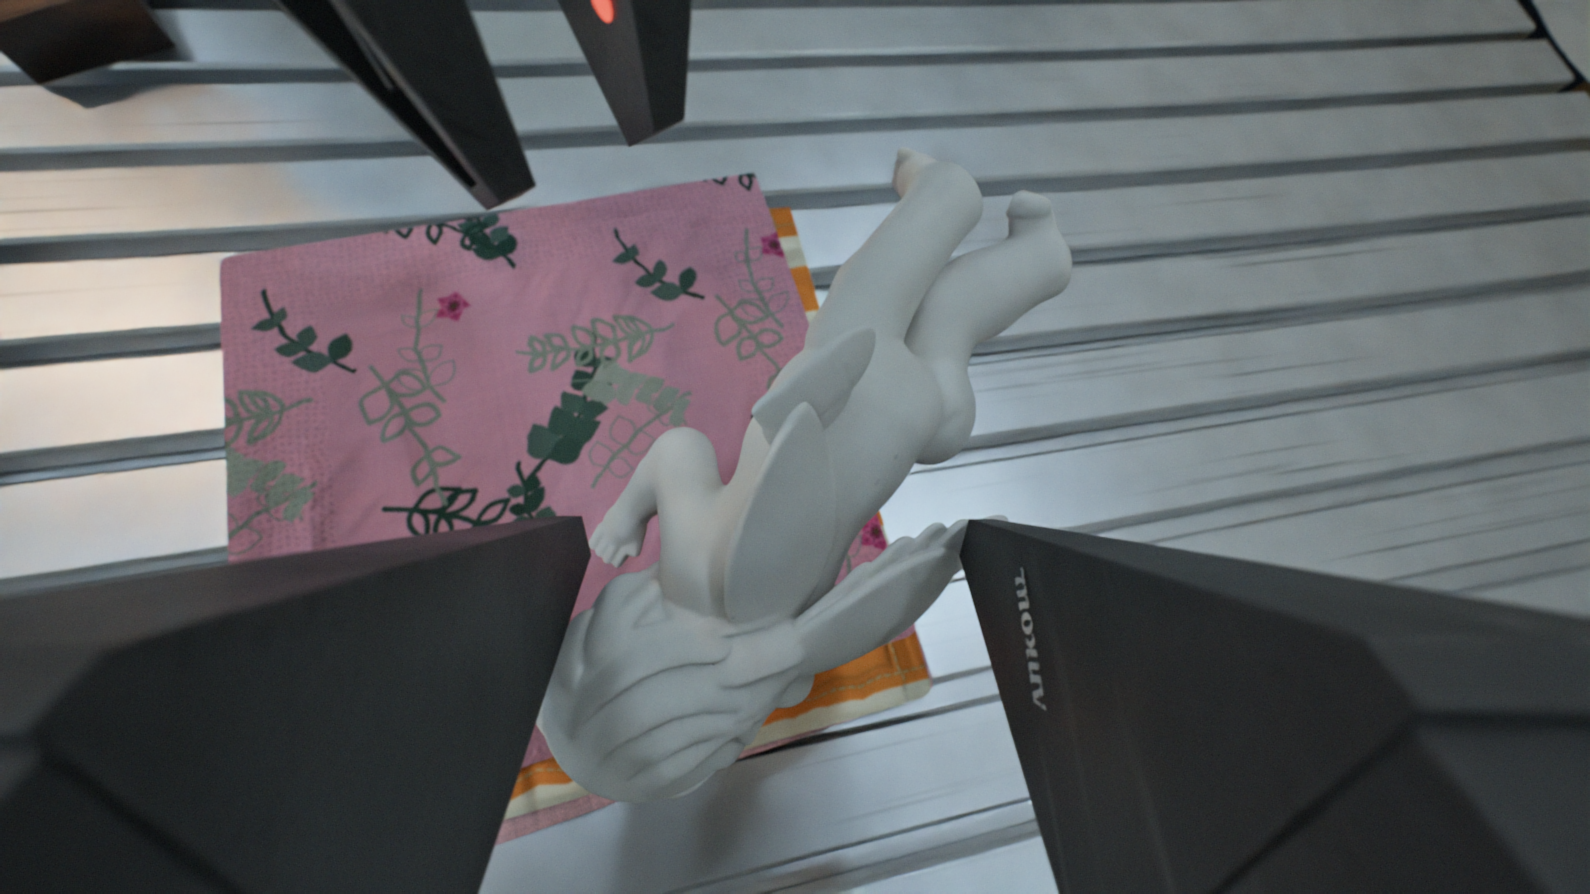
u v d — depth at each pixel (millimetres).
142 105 235
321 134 241
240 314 210
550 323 222
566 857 172
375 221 232
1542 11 369
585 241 235
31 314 204
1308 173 319
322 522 191
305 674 52
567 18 88
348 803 58
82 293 209
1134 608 69
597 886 171
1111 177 290
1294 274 279
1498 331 282
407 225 236
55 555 182
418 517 194
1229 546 229
